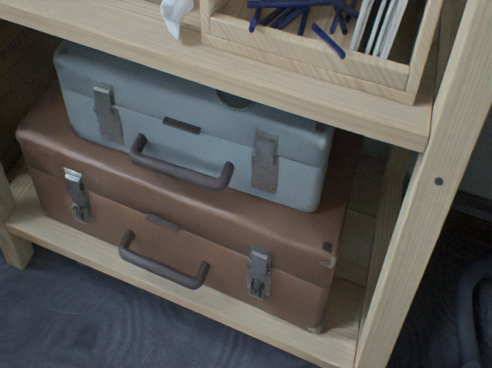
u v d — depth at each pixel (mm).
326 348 786
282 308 788
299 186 689
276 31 514
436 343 934
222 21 522
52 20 569
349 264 881
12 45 916
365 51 502
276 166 670
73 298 962
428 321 960
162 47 543
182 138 711
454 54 437
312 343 790
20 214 921
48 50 1020
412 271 584
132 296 969
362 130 497
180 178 695
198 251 789
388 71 485
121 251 804
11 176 975
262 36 514
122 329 928
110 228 852
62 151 778
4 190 891
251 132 660
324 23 559
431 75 529
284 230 700
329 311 825
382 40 486
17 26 919
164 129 713
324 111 501
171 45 546
